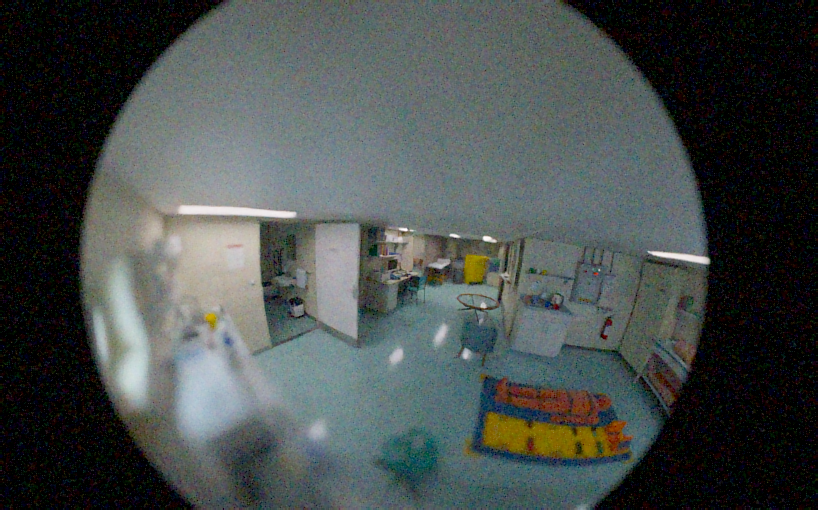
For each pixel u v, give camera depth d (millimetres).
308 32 77
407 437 789
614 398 878
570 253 2259
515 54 84
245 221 1754
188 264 1198
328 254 2638
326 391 1675
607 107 75
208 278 1422
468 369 2173
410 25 79
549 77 93
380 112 242
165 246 511
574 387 1395
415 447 716
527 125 202
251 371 837
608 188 266
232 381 494
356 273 2394
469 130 266
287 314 3415
